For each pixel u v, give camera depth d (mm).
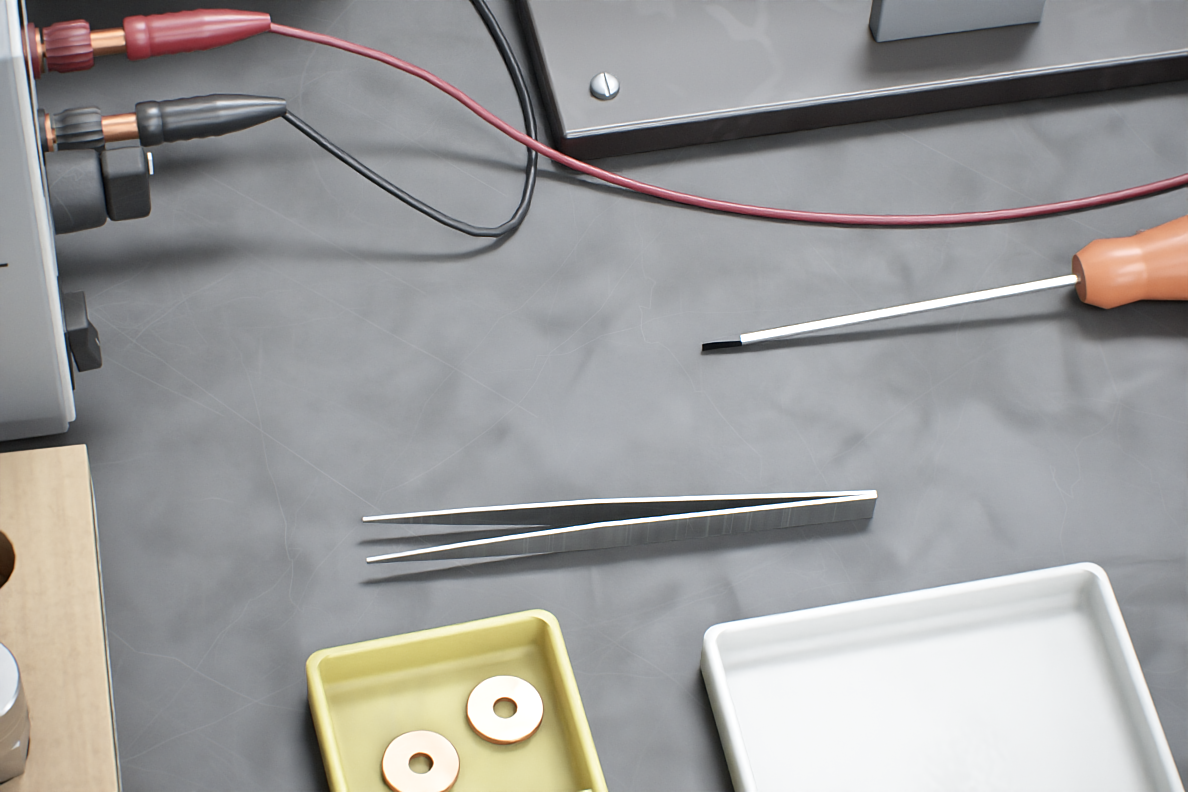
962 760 732
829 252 824
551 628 734
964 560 769
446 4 871
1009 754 733
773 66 846
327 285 811
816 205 833
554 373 798
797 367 802
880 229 829
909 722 737
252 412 787
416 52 860
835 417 793
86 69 810
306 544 764
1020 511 778
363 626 751
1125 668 738
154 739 730
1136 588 765
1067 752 734
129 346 798
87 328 755
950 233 830
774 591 761
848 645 749
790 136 847
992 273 822
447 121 846
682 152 843
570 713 723
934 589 747
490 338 803
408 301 809
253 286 810
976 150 847
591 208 830
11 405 752
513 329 805
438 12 869
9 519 732
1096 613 754
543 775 725
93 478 773
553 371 798
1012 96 854
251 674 742
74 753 695
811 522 772
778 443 787
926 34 854
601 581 761
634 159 840
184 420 785
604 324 807
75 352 761
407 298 810
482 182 834
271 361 796
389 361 798
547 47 847
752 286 816
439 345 801
